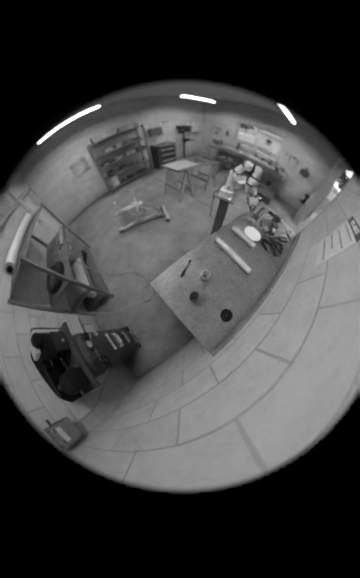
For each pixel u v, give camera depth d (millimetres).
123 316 1611
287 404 90
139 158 1963
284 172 1496
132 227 2001
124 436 191
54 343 400
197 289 766
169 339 1526
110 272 1787
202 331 702
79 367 473
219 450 69
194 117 1080
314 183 915
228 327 702
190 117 1066
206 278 709
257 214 914
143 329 1564
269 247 837
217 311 729
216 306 736
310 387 75
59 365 436
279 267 791
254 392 197
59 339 463
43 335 348
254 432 79
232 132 1333
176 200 2154
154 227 1973
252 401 172
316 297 241
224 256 818
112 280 1752
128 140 1197
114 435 194
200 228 1938
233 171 679
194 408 283
